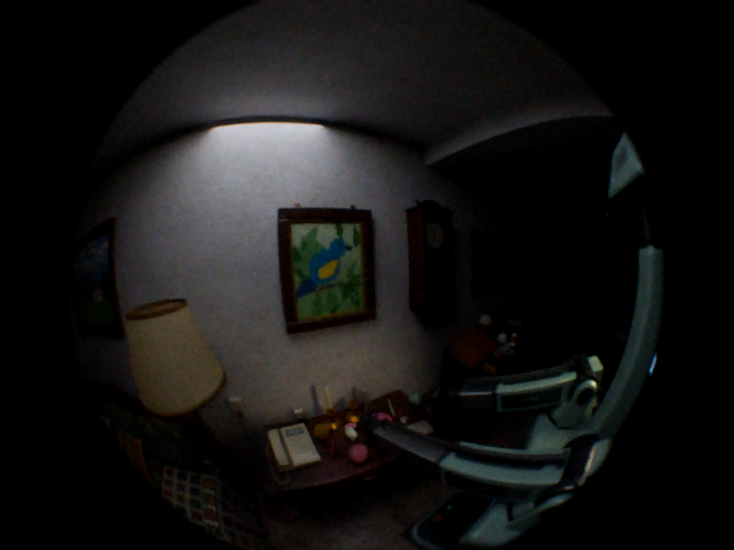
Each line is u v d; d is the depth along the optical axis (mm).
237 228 626
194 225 533
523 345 1081
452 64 297
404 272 995
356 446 559
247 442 653
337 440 661
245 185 615
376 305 936
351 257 843
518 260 1791
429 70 361
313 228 756
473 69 288
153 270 445
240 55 168
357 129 799
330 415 760
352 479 497
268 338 717
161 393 196
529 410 1099
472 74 318
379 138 859
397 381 1056
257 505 413
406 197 964
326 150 747
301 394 795
